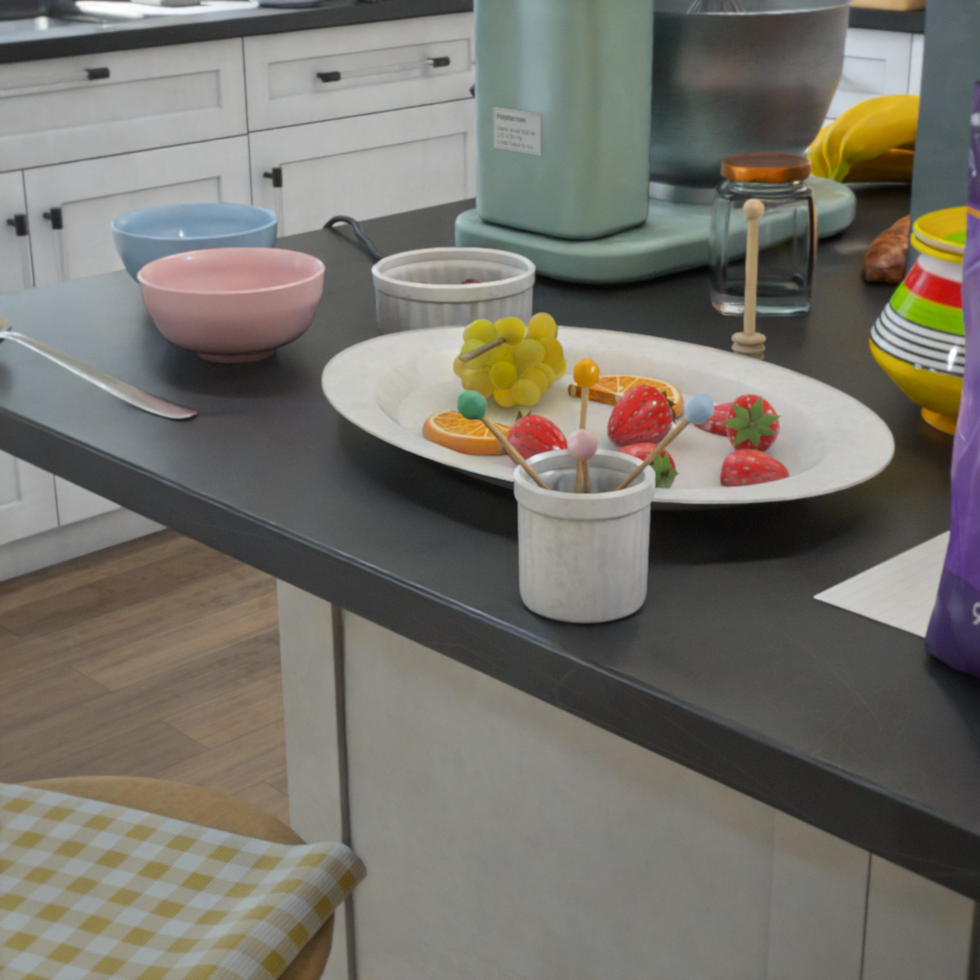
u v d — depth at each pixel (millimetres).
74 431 1034
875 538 873
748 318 1107
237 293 1107
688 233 1347
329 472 967
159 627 2941
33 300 1310
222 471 970
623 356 1096
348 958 1627
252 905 1027
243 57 3105
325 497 932
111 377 1102
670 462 907
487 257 1260
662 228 1359
